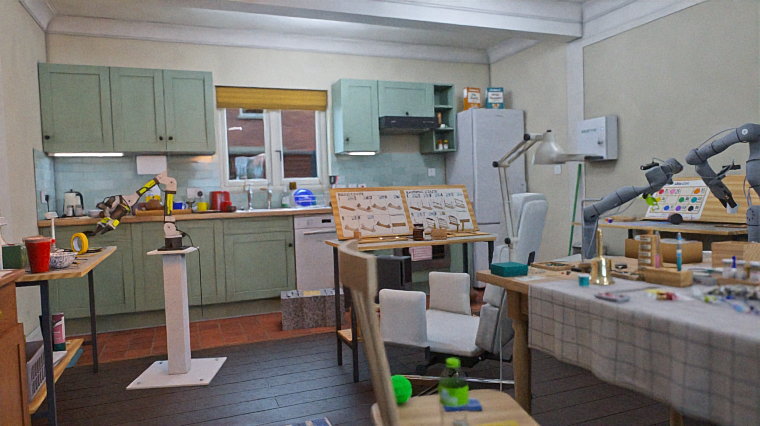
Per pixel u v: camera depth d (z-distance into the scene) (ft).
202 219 13.810
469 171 17.023
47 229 12.502
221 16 14.338
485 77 19.148
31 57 12.538
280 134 16.837
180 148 14.349
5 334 5.589
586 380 8.861
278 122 16.802
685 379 3.381
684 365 3.392
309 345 11.474
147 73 13.987
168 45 15.131
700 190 11.338
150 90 14.050
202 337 12.425
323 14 12.231
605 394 8.248
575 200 15.037
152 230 13.388
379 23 13.020
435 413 4.357
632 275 5.117
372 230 9.857
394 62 17.786
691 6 11.662
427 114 17.134
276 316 14.360
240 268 14.238
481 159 16.708
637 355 3.783
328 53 16.915
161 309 13.696
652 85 12.711
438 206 10.606
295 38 16.280
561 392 8.387
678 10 11.943
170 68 15.169
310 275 14.908
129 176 14.829
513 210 6.024
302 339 11.969
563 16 14.429
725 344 3.154
